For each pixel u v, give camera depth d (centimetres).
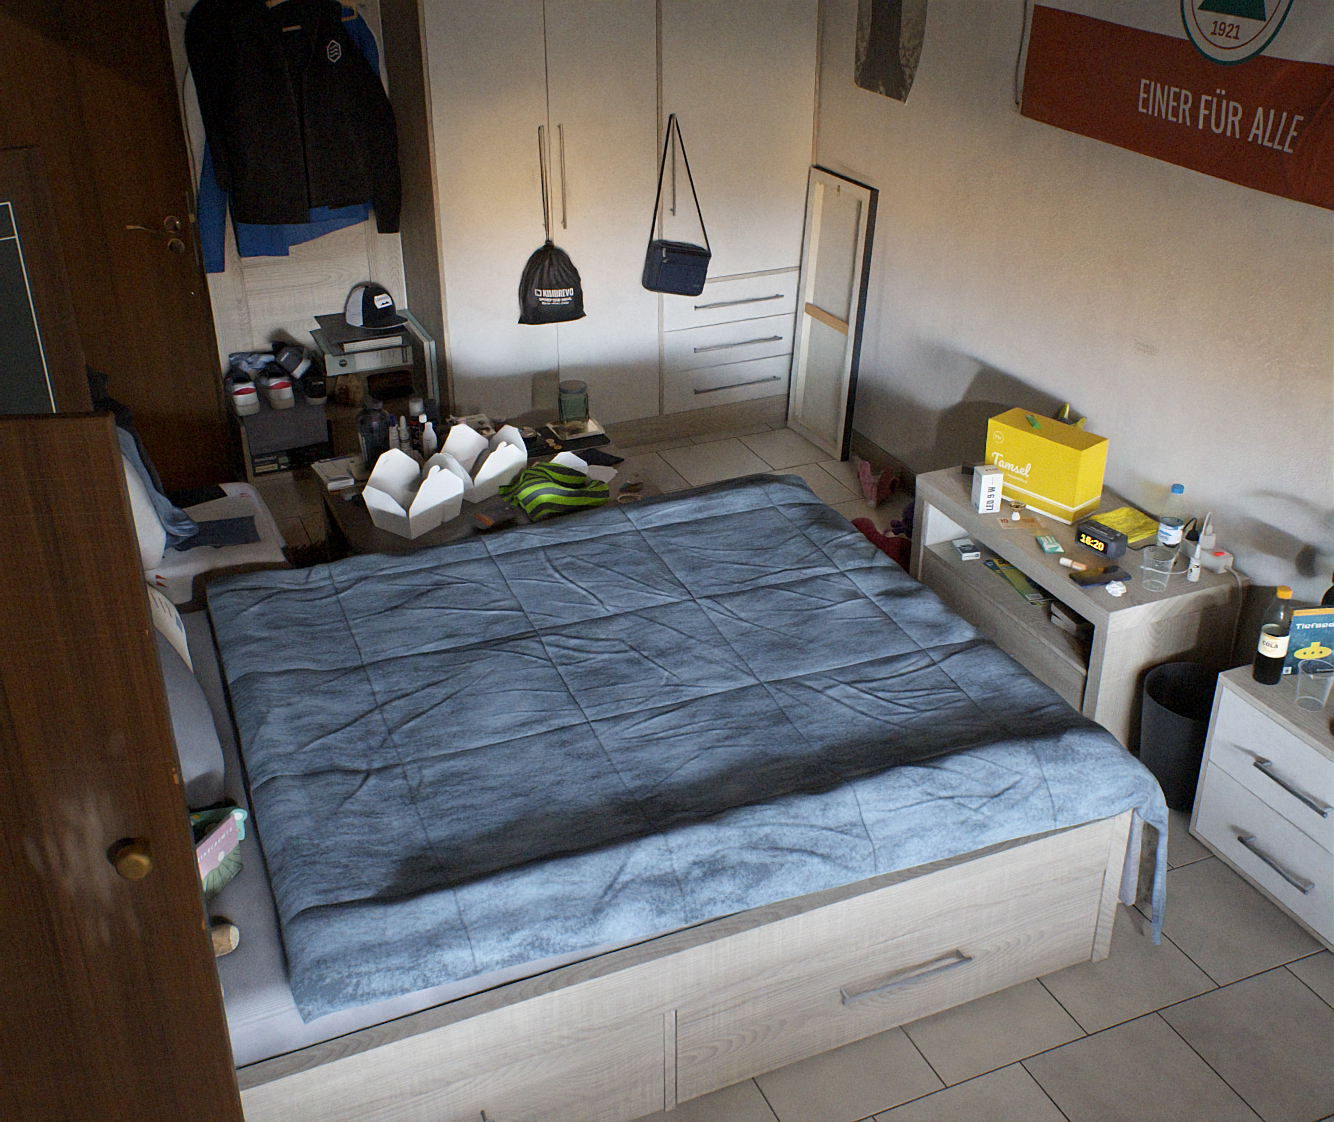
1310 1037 306.8
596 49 503.9
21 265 138.3
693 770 293.1
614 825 278.1
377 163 521.3
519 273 526.2
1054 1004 314.5
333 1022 252.9
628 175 527.5
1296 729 318.1
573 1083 275.0
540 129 504.9
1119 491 428.9
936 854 283.1
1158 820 303.1
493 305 527.3
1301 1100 292.6
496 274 522.9
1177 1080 296.6
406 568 368.7
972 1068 299.1
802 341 574.8
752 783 289.2
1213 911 340.1
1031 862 301.9
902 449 537.4
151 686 86.6
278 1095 247.3
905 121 496.5
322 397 536.8
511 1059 265.7
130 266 480.5
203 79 487.6
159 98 456.2
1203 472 395.6
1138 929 334.8
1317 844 319.1
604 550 376.7
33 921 93.4
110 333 491.1
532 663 328.7
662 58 514.6
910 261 509.3
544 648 334.4
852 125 528.4
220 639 334.7
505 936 253.2
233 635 333.8
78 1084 99.8
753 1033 289.6
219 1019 98.5
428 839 274.6
